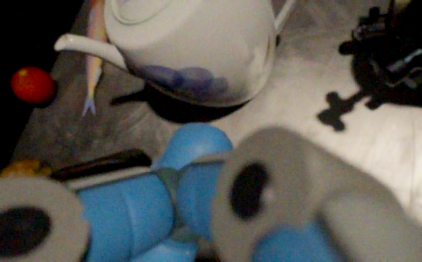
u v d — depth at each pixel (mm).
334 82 219
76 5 2039
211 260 241
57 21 1404
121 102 372
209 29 144
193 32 142
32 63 1391
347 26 224
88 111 413
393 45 189
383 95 197
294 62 243
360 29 188
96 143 381
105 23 177
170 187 61
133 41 154
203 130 71
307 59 237
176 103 313
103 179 51
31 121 516
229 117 267
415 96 186
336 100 215
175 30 140
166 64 159
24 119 1473
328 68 225
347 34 223
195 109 294
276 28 214
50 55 1445
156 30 144
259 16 162
